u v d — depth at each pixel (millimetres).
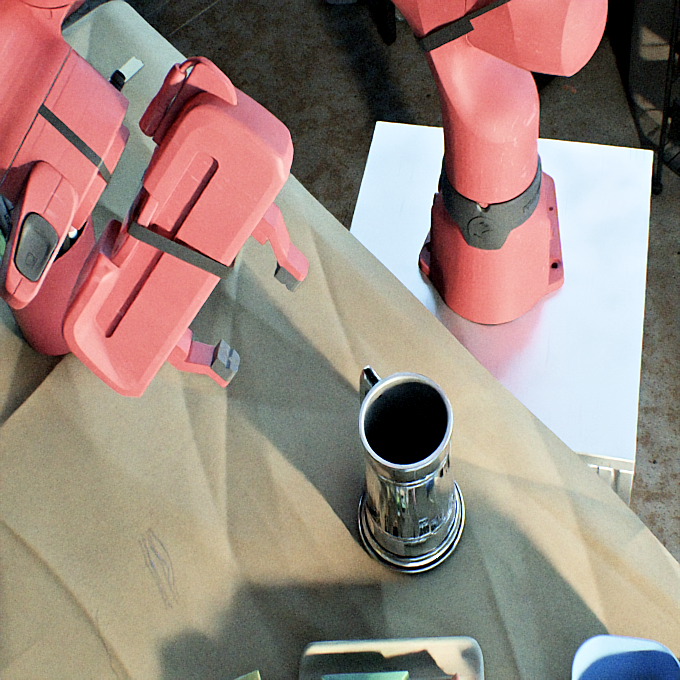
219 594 1125
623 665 1025
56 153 715
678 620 1063
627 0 2959
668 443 2276
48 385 1291
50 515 1195
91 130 721
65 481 1217
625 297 1401
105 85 743
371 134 2852
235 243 758
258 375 1269
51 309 1256
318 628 1095
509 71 1265
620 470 1288
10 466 1234
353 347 1278
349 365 1265
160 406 1259
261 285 1342
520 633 1072
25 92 708
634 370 1340
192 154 731
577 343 1370
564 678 1043
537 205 1356
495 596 1095
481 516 1144
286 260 771
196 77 721
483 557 1119
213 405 1253
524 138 1266
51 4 731
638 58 2742
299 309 1316
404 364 1258
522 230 1344
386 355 1267
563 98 2856
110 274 775
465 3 1165
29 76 710
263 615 1108
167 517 1180
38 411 1272
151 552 1159
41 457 1237
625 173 1516
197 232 757
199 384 1271
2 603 1143
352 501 1169
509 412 1225
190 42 3124
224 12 3182
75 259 1238
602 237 1458
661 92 2733
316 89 2965
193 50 3104
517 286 1381
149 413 1255
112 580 1145
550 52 1135
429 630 1082
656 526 2178
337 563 1131
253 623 1104
